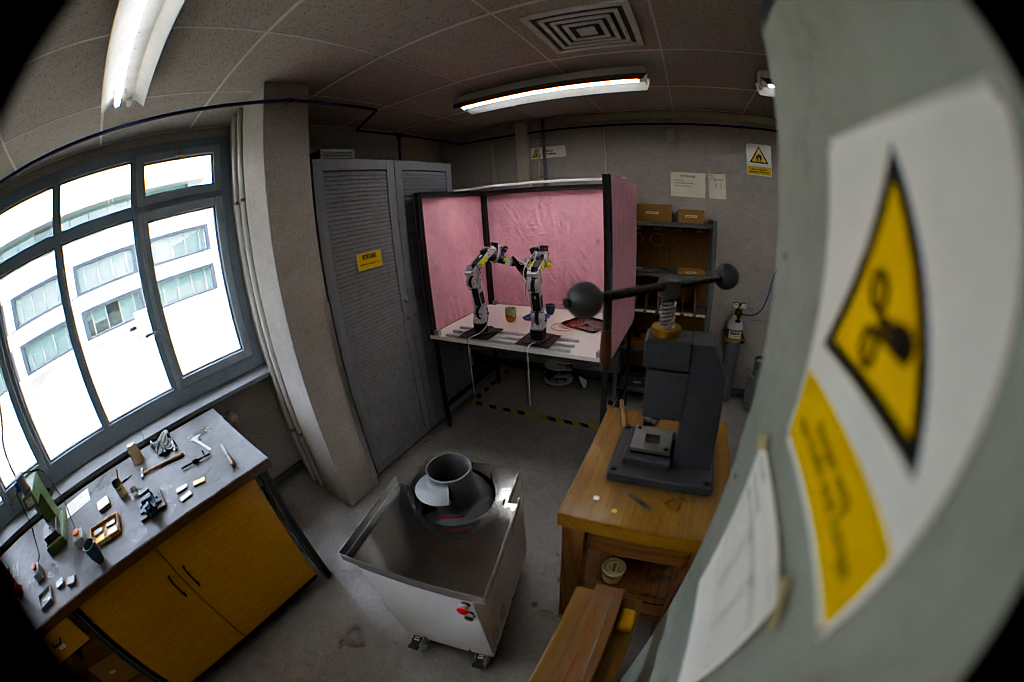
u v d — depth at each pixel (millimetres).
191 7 344
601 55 1407
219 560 886
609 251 1794
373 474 2145
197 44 543
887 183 99
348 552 928
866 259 134
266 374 1858
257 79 1034
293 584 1215
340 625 1171
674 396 1019
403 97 1879
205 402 1486
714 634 246
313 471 2176
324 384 1771
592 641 529
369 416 2174
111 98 405
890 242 105
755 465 326
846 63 102
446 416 2833
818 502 156
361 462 2048
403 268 2326
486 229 3012
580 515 998
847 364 156
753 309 2643
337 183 1721
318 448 1867
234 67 834
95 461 792
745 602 210
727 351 2731
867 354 131
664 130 2456
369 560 908
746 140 2181
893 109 75
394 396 2379
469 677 994
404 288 2361
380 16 869
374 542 981
